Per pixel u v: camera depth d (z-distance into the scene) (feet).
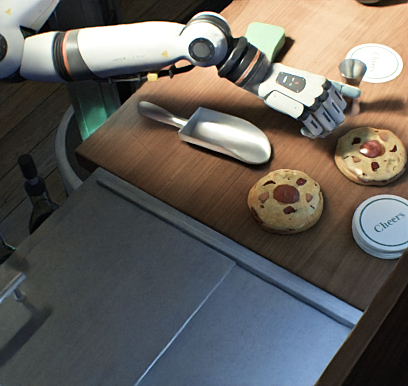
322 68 4.092
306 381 2.993
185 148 3.802
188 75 4.122
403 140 3.745
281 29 4.160
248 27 4.191
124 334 3.150
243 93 4.011
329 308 3.141
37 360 3.098
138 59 3.453
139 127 3.910
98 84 5.565
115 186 3.611
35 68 3.563
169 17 8.487
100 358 3.089
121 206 3.561
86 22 5.103
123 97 6.358
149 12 8.566
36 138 7.484
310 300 3.177
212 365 3.063
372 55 4.121
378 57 4.108
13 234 6.784
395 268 2.227
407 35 4.219
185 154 3.778
